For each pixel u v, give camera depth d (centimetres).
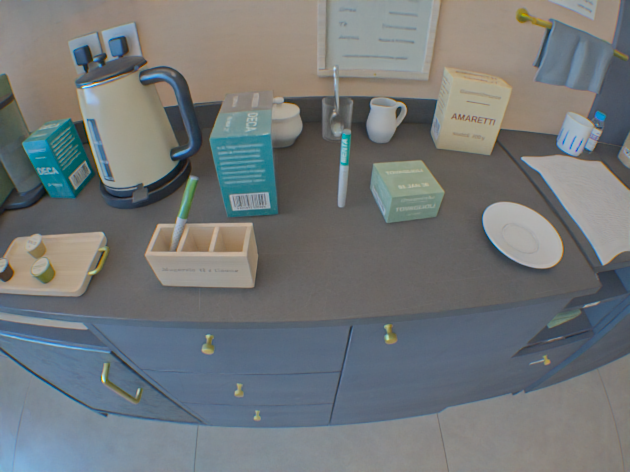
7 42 45.4
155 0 48.5
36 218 47.7
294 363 50.1
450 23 54.4
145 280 38.7
